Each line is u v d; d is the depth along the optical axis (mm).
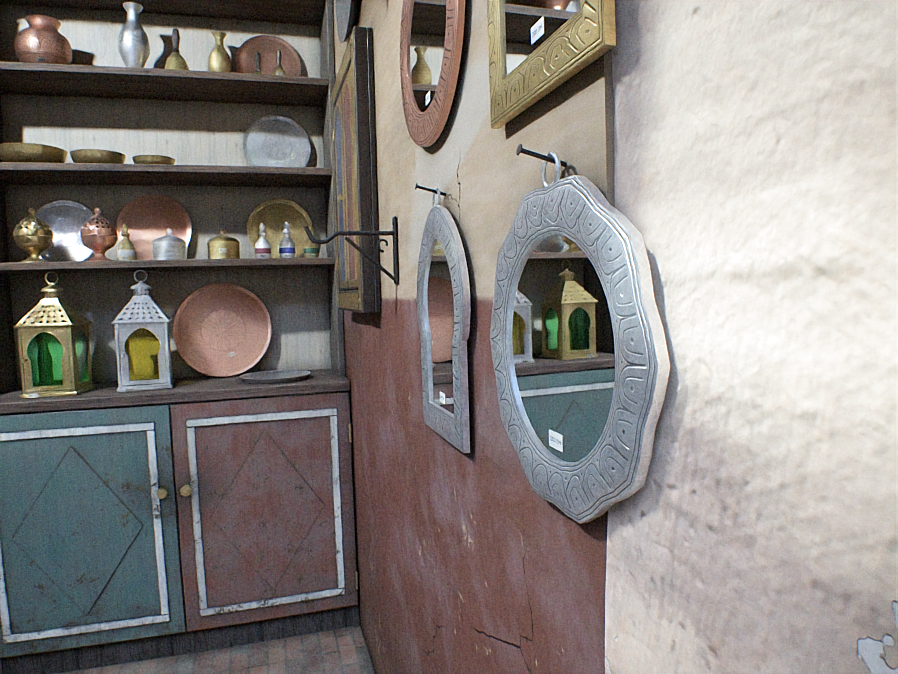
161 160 1762
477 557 735
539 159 523
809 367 269
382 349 1277
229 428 1700
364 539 1678
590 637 472
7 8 1750
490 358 662
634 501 406
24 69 1588
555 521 525
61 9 1794
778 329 286
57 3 1767
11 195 1786
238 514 1716
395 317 1135
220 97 1902
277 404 1735
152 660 1692
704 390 337
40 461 1561
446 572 873
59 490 1574
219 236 1824
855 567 251
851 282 248
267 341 2000
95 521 1605
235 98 1918
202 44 1921
